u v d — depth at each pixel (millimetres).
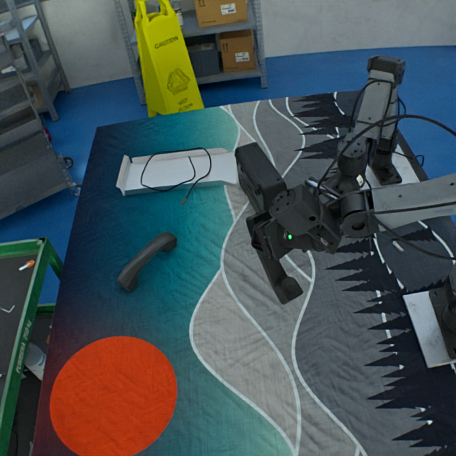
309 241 773
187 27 3036
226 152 1510
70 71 3657
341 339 992
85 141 3133
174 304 1115
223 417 901
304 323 1033
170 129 1656
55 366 1025
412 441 808
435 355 919
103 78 3741
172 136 1622
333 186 935
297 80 3361
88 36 3434
